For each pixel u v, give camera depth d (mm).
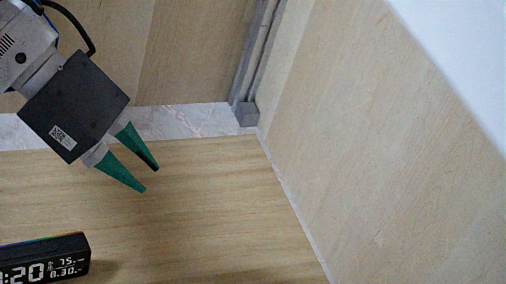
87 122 762
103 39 1357
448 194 1003
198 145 1463
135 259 1224
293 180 1418
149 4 1338
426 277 1057
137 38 1383
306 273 1293
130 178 805
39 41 745
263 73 1507
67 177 1316
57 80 757
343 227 1262
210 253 1274
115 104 799
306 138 1361
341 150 1253
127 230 1264
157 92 1498
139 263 1220
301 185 1390
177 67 1469
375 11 1133
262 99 1519
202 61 1481
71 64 779
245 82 1507
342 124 1245
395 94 1102
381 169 1148
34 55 740
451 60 94
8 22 733
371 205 1179
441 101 1004
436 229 1031
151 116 1494
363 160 1193
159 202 1329
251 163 1463
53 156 1344
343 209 1258
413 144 1069
